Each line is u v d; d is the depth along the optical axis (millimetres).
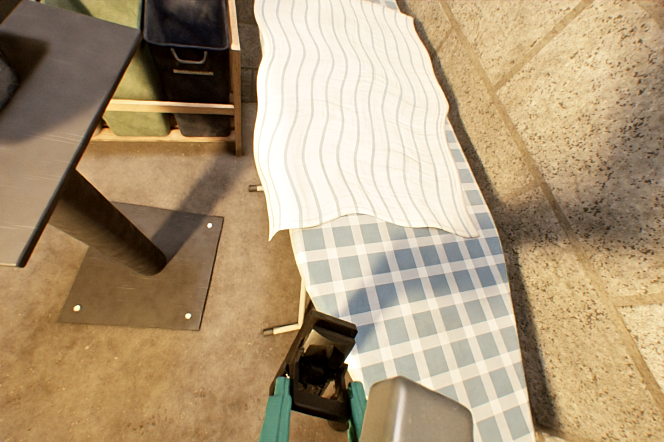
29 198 283
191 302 1062
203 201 1249
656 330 378
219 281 1131
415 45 637
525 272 546
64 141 316
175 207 1206
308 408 189
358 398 192
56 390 876
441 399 73
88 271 1016
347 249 384
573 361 477
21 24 362
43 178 294
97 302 985
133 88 956
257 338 1083
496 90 578
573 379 479
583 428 470
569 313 478
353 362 329
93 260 1034
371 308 359
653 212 374
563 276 483
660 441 383
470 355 368
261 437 153
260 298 1145
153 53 856
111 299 1000
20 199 281
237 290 1135
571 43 448
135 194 1184
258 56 1293
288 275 1214
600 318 437
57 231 1053
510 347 389
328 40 562
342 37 578
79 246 1052
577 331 468
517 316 568
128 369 943
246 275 1168
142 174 1227
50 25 373
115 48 385
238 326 1082
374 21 634
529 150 523
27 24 365
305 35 549
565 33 455
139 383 935
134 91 968
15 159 295
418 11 786
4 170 288
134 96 988
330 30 577
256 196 1327
